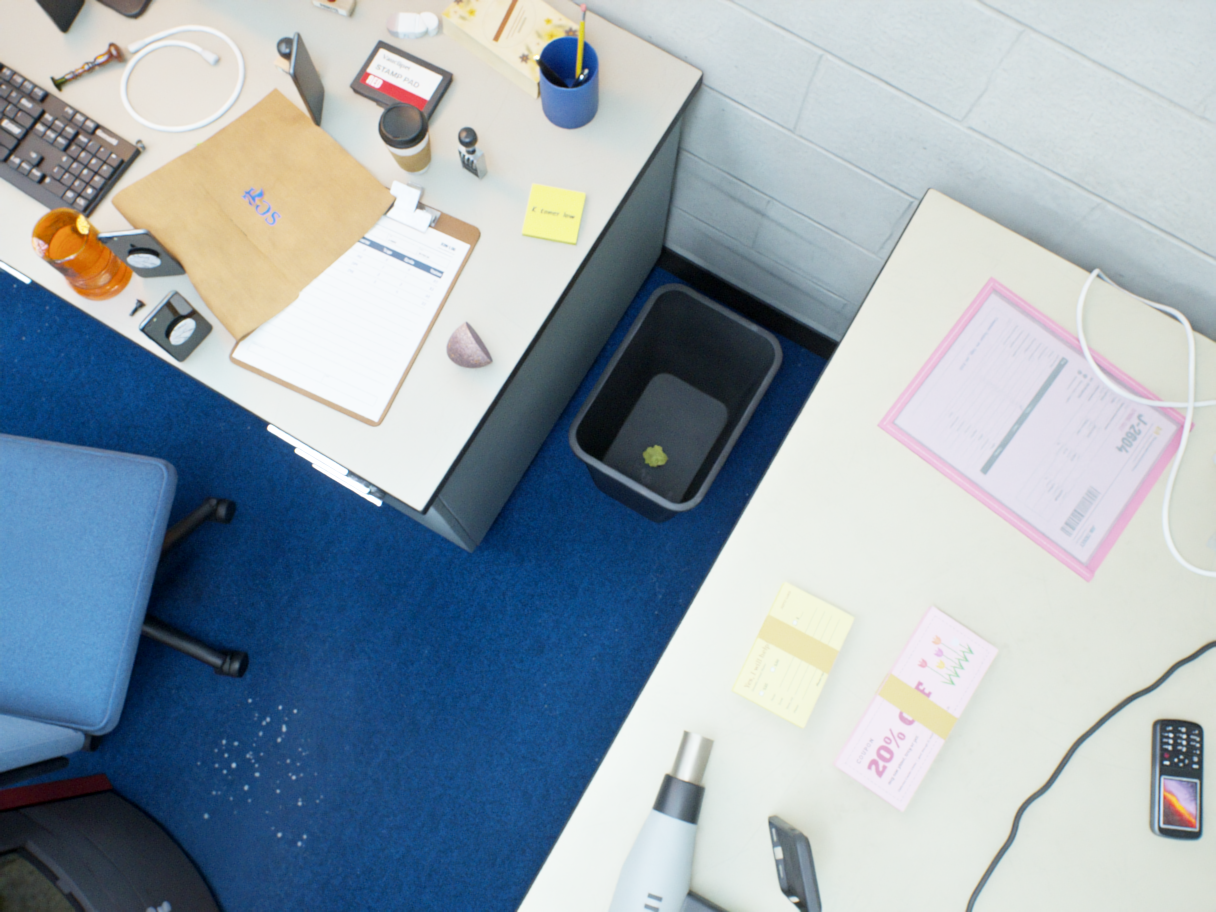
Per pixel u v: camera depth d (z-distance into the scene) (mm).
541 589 2066
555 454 2129
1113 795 1174
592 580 2073
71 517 1610
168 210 1390
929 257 1316
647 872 1076
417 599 2056
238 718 1997
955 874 1151
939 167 1428
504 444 1676
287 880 1934
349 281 1414
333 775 1978
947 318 1298
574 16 1517
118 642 1580
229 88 1478
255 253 1416
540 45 1461
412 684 2019
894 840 1157
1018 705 1194
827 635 1189
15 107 1440
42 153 1436
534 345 1431
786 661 1181
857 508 1241
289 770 1978
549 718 2011
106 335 2163
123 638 1585
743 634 1204
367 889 1934
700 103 1603
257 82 1481
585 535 2093
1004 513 1239
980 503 1246
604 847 1149
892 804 1150
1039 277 1313
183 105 1470
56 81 1460
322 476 2107
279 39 1421
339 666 2024
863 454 1256
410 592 2059
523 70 1450
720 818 1158
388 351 1393
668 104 1489
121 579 1594
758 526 1233
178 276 1413
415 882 1939
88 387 2137
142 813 1913
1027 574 1228
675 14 1442
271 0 1512
